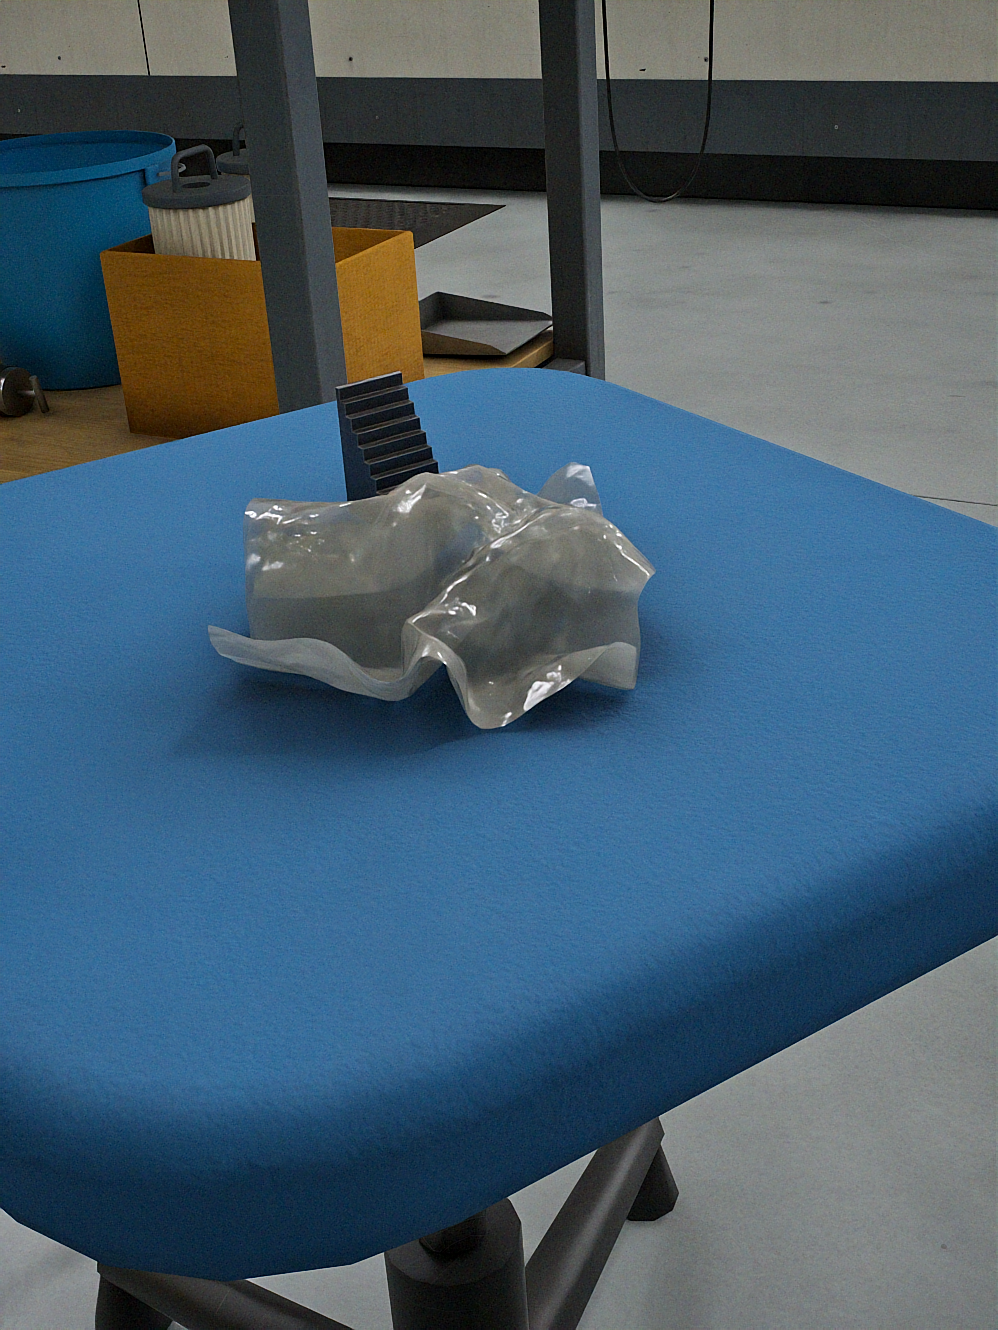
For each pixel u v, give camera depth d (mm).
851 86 3296
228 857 419
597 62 3518
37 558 605
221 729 480
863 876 402
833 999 405
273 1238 343
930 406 2319
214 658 522
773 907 392
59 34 4125
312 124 1401
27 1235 1026
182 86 4022
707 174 3618
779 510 604
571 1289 837
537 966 372
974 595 530
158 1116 340
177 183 1677
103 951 387
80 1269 999
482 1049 353
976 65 3175
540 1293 826
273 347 1481
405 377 1741
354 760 459
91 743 477
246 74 1370
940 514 591
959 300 2796
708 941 382
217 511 637
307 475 667
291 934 388
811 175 3514
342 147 4009
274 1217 340
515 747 460
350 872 410
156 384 1748
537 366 2048
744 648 506
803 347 2607
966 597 529
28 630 549
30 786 457
